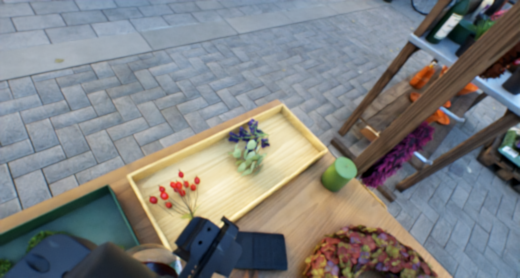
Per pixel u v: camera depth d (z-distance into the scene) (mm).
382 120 1694
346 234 455
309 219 517
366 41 3060
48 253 116
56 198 417
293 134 649
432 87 469
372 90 1509
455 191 1817
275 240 460
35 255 115
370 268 442
